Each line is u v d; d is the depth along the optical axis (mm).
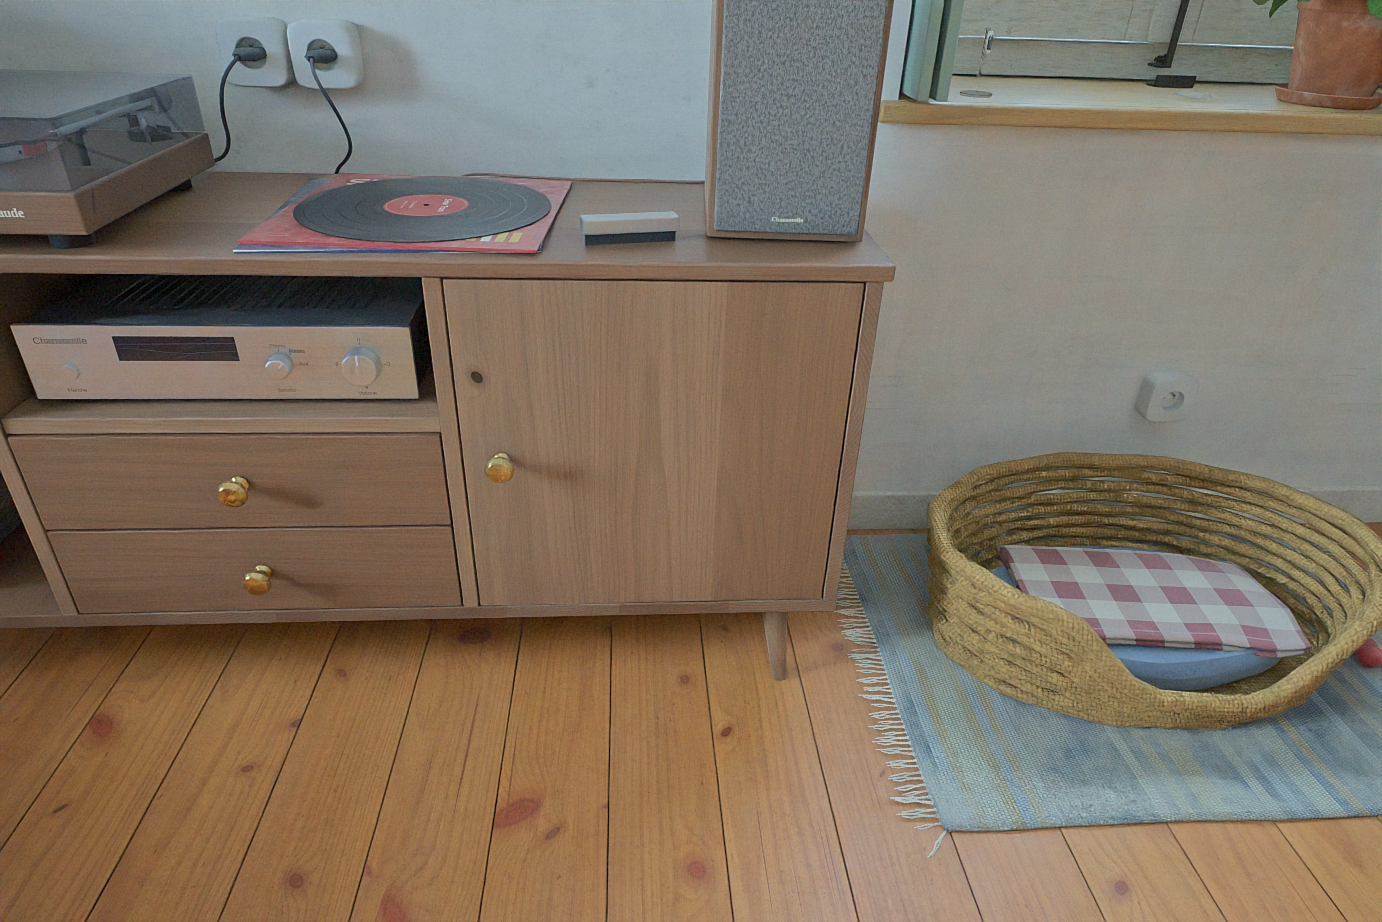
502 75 1208
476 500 1065
